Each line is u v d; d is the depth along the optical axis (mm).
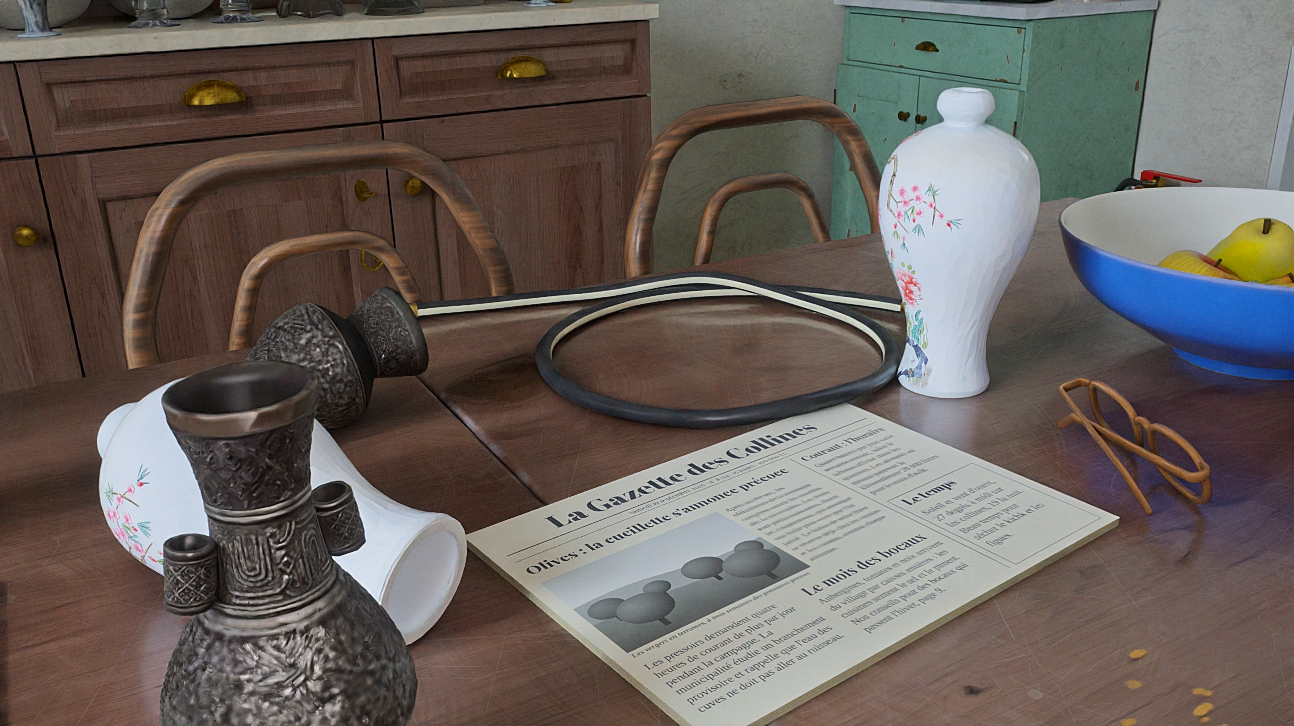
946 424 738
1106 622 529
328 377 703
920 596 543
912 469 668
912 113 2840
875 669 499
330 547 382
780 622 525
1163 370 818
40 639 532
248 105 1930
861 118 3019
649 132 2323
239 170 1019
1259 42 2472
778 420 749
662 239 3011
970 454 696
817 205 1327
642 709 477
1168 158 2725
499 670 504
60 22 1908
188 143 1897
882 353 860
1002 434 722
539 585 559
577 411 769
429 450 716
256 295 1053
